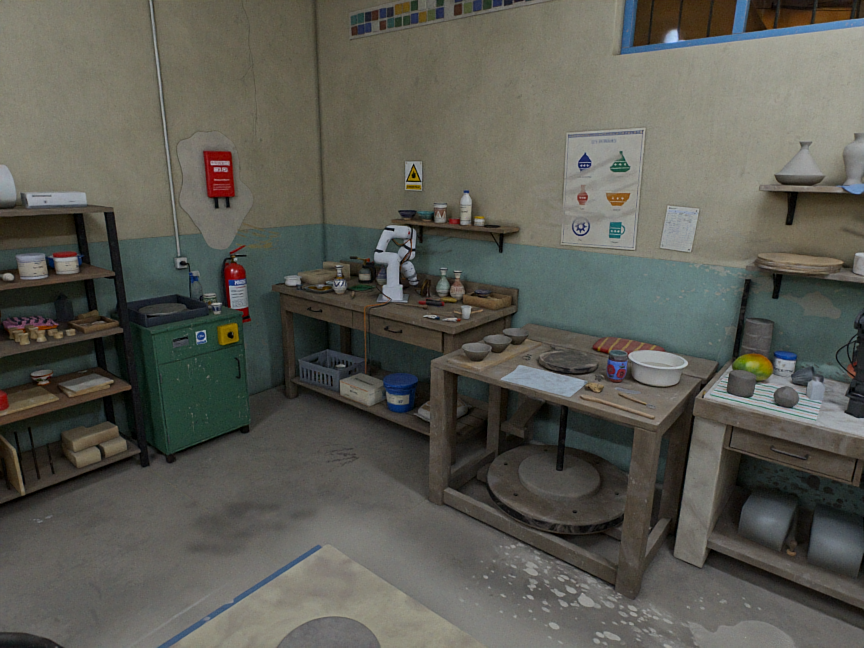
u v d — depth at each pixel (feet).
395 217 12.629
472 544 8.188
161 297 10.941
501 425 10.212
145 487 9.522
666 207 8.866
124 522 8.581
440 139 11.398
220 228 12.038
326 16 12.732
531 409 10.239
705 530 7.595
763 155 7.892
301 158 13.367
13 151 9.000
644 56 8.623
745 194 8.131
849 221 7.425
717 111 8.144
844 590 6.775
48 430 10.127
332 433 11.555
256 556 7.872
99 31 9.633
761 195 8.006
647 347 9.152
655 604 7.098
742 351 8.076
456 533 8.431
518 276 10.858
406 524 8.628
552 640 6.532
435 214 11.292
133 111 10.285
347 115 12.943
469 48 10.545
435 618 3.252
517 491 8.596
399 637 3.117
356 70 12.482
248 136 12.182
